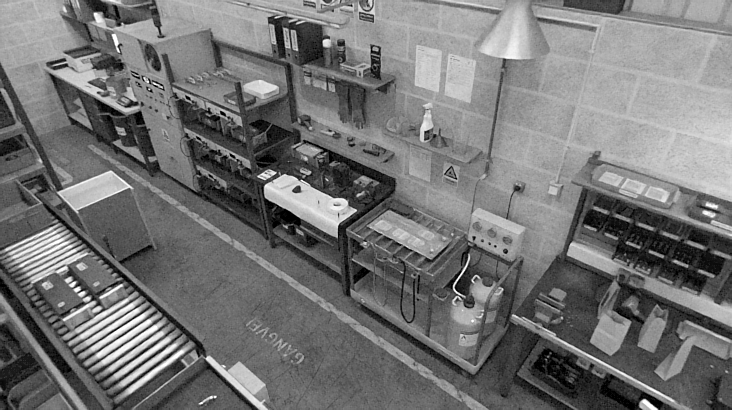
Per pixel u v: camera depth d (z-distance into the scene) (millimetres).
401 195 4084
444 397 3398
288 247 4749
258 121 4838
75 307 2925
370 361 3652
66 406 1934
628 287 3022
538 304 2717
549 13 2577
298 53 3640
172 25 4821
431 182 3774
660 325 2530
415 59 3305
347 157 4321
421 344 3773
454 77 3165
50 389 1931
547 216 3210
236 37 4558
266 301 4168
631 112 2544
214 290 4286
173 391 2534
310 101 4285
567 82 2691
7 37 6107
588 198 2949
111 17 5658
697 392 2432
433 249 3317
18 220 3607
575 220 3015
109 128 6187
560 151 2921
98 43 6789
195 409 2441
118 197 4274
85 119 6817
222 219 5139
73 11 6012
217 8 4536
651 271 2776
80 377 2590
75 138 6724
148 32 4633
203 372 2618
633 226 2819
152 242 4693
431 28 3103
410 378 3527
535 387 3451
